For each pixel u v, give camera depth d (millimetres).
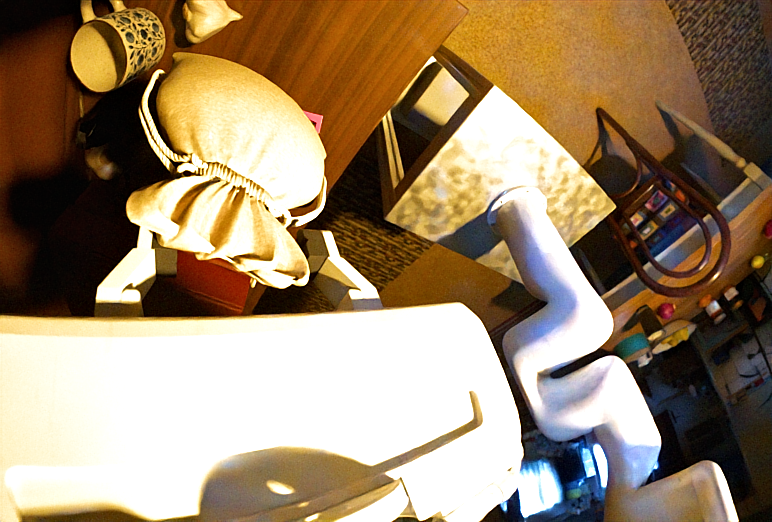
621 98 1093
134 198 78
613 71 1005
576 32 904
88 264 338
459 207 582
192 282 411
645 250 844
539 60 1000
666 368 2391
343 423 80
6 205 244
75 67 209
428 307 130
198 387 65
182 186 94
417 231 620
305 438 72
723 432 2752
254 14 283
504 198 559
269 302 1981
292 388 79
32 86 211
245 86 145
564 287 405
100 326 59
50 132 294
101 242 345
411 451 86
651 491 239
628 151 1297
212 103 124
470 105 458
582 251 1842
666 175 836
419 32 318
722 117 1087
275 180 136
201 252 93
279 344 85
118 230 373
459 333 128
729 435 2640
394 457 82
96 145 297
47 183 336
